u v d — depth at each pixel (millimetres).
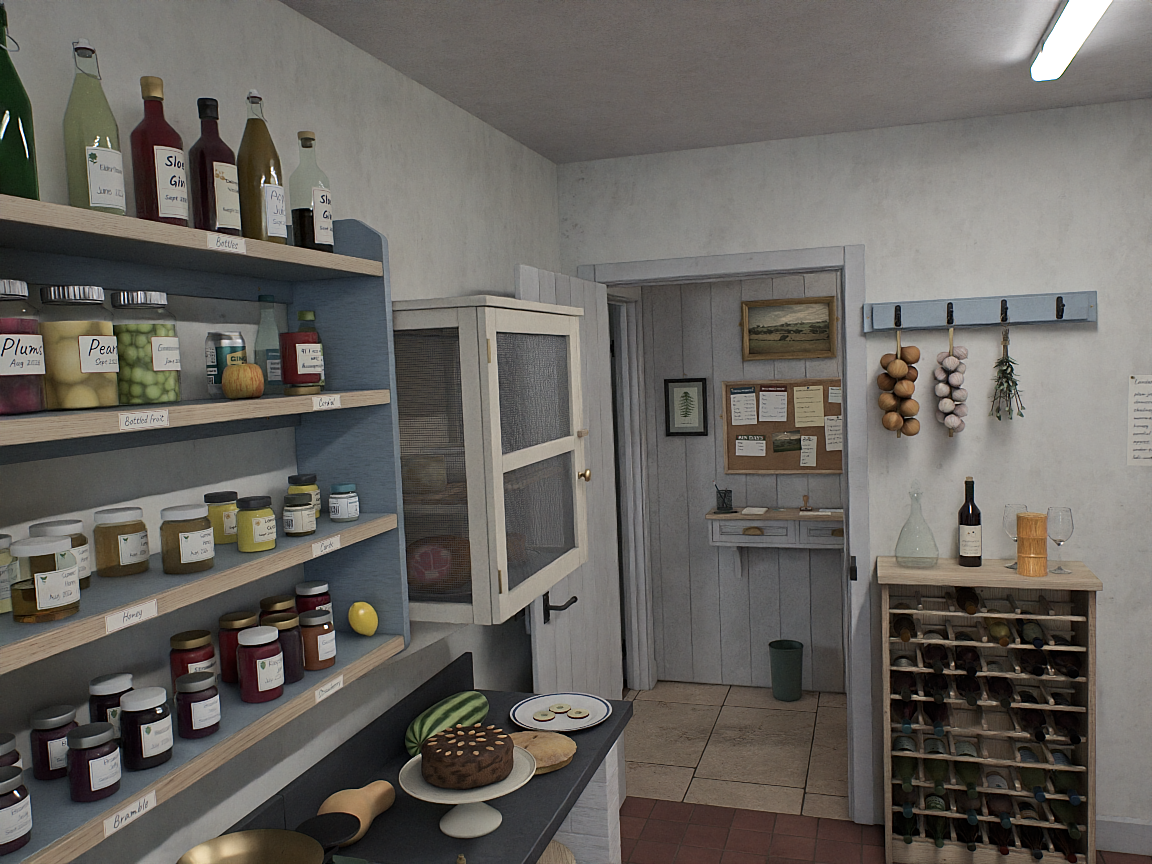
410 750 2131
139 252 1341
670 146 3281
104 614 1131
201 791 1613
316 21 1977
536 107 2711
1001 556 3137
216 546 1551
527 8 1953
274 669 1503
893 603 3249
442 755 1791
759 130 3100
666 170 3372
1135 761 3066
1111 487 3016
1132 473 2994
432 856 1752
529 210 3215
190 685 1351
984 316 3019
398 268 2315
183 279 1561
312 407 1557
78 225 1102
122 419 1161
